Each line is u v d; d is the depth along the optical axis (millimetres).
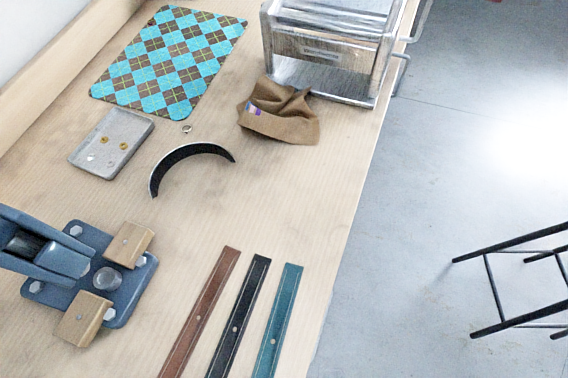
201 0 740
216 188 503
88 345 386
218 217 479
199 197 497
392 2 498
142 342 404
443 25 2009
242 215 479
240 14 708
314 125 547
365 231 1401
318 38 495
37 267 282
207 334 404
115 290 418
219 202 491
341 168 508
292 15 507
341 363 1170
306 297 419
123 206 497
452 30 1982
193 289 431
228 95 595
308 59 534
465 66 1833
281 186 498
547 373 1124
